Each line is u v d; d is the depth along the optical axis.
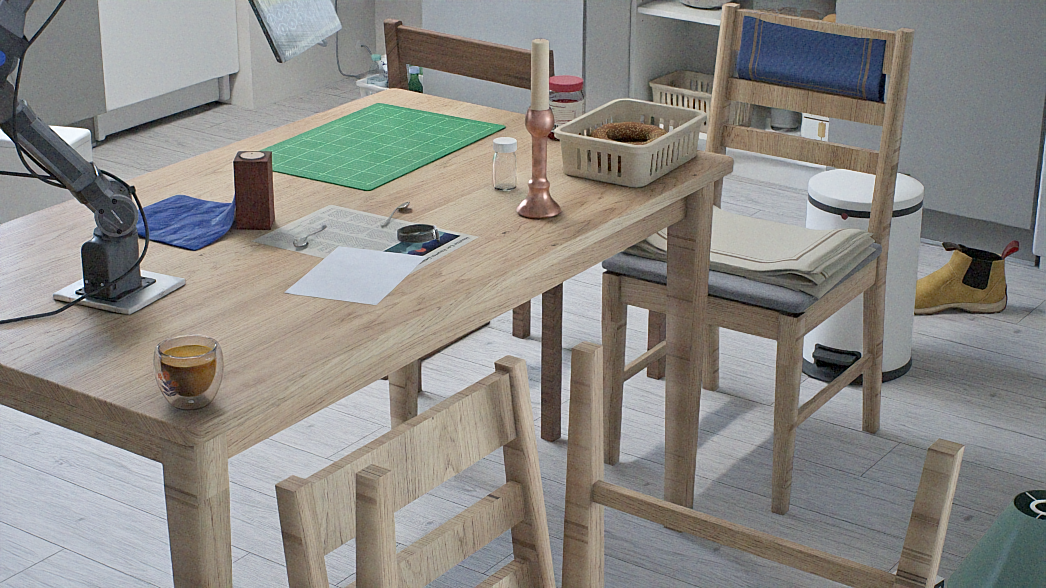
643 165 3.287
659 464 3.985
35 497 3.837
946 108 5.002
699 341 3.580
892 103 3.850
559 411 4.072
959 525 3.746
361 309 2.786
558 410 4.068
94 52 5.830
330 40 6.652
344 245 3.034
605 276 3.829
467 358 4.489
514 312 4.587
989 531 3.469
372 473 1.919
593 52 5.666
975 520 3.766
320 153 3.471
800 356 3.667
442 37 3.887
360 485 1.921
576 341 4.586
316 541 2.016
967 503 3.831
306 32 2.846
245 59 6.354
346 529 2.063
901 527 3.738
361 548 1.946
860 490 3.881
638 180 3.298
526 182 3.331
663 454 4.028
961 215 5.071
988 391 4.330
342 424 4.155
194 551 2.528
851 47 3.883
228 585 2.587
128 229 2.774
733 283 3.685
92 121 5.970
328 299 2.822
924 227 5.214
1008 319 4.726
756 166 5.718
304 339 2.683
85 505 3.806
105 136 6.109
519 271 2.952
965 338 4.614
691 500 3.714
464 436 2.221
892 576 2.070
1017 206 4.970
